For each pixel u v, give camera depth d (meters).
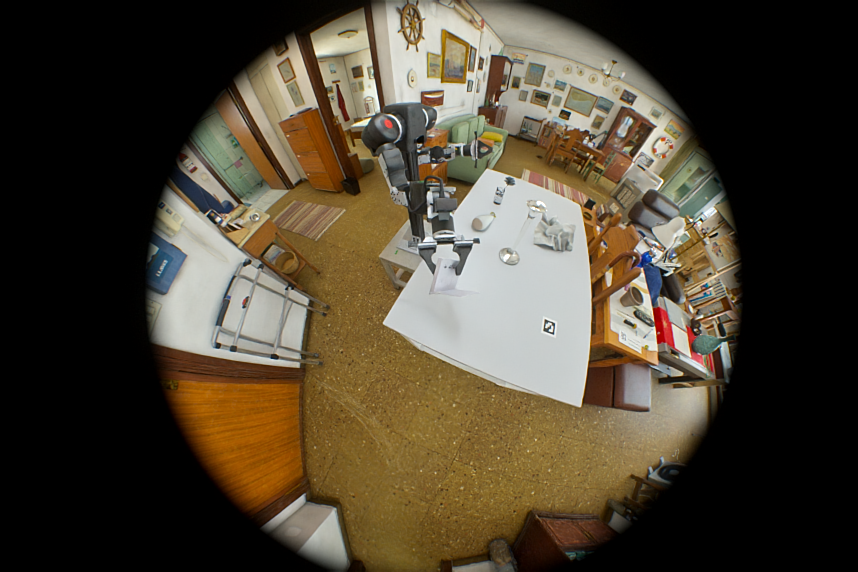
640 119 1.689
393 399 1.056
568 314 0.527
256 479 0.378
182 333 0.292
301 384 1.014
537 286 0.576
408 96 1.109
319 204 2.079
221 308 0.486
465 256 0.373
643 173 1.826
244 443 0.423
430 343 0.478
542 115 3.065
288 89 0.935
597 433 0.888
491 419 1.007
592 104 2.202
